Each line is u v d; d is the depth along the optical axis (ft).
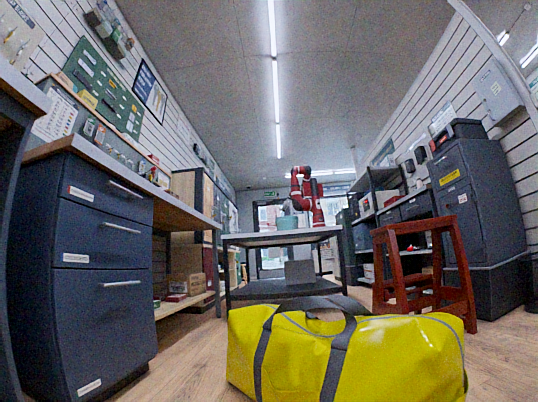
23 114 1.069
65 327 1.253
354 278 9.606
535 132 2.181
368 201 7.881
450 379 0.821
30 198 1.515
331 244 13.554
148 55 5.892
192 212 4.541
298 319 2.259
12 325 1.148
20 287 1.263
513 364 1.073
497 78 2.642
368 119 10.503
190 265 6.779
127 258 2.397
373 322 1.475
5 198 0.952
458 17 3.195
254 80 7.752
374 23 5.222
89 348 1.436
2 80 0.762
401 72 7.175
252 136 11.688
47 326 1.160
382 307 3.139
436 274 3.329
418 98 5.948
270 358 1.739
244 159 14.320
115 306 1.993
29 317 1.180
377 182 9.302
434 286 3.274
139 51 5.406
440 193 3.912
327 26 5.503
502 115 2.775
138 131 5.600
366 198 8.004
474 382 1.193
